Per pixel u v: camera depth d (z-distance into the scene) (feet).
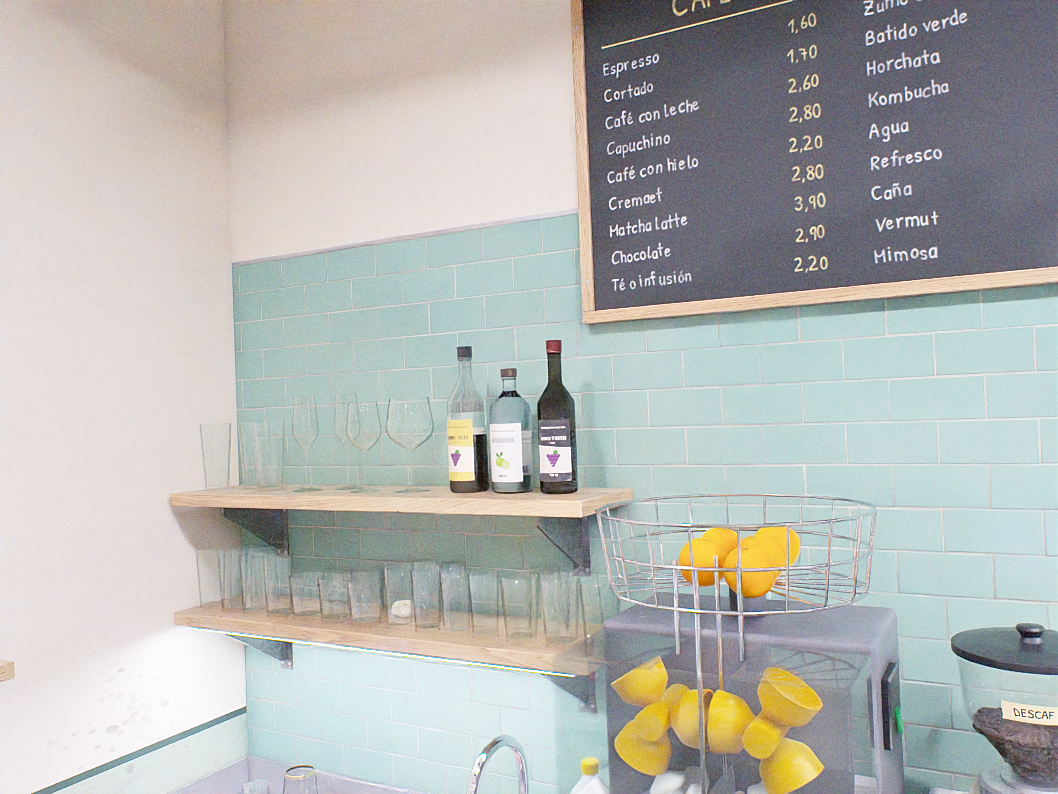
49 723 6.081
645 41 5.753
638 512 5.856
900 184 5.016
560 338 6.129
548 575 6.182
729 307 5.462
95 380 6.490
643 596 5.842
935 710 4.997
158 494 6.919
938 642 4.988
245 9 7.568
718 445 5.594
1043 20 4.676
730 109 5.485
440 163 6.605
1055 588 4.714
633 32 5.793
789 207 5.314
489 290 6.405
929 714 5.012
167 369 7.041
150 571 6.827
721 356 5.582
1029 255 4.711
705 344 5.632
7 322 5.944
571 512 5.214
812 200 5.250
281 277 7.386
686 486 5.697
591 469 6.019
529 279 6.245
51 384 6.195
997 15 4.779
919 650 5.036
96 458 6.471
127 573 6.653
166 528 6.970
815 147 5.240
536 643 5.555
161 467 6.953
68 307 6.330
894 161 5.031
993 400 4.851
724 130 5.504
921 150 4.963
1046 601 4.735
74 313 6.368
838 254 5.180
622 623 4.679
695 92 5.592
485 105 6.413
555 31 6.137
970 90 4.843
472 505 5.546
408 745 6.772
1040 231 4.686
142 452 6.810
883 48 5.057
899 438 5.082
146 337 6.884
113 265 6.659
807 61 5.260
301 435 7.284
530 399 6.245
